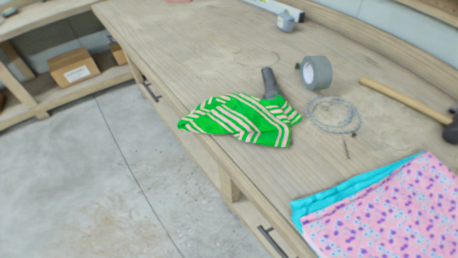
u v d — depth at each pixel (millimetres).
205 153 1340
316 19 873
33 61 1867
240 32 841
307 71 619
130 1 1166
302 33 828
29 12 1303
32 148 1641
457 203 383
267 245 1019
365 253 359
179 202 1350
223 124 531
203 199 1356
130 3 1142
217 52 756
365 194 414
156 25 920
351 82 643
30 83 1889
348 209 395
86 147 1622
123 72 1861
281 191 454
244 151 514
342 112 572
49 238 1217
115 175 1473
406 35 633
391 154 491
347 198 412
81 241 1210
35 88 1832
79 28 1846
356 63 702
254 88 636
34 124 1799
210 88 643
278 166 488
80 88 1772
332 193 431
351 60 713
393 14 623
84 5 1231
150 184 1427
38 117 1775
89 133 1701
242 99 577
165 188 1407
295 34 823
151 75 697
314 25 873
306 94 616
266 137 518
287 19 780
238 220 1271
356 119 557
